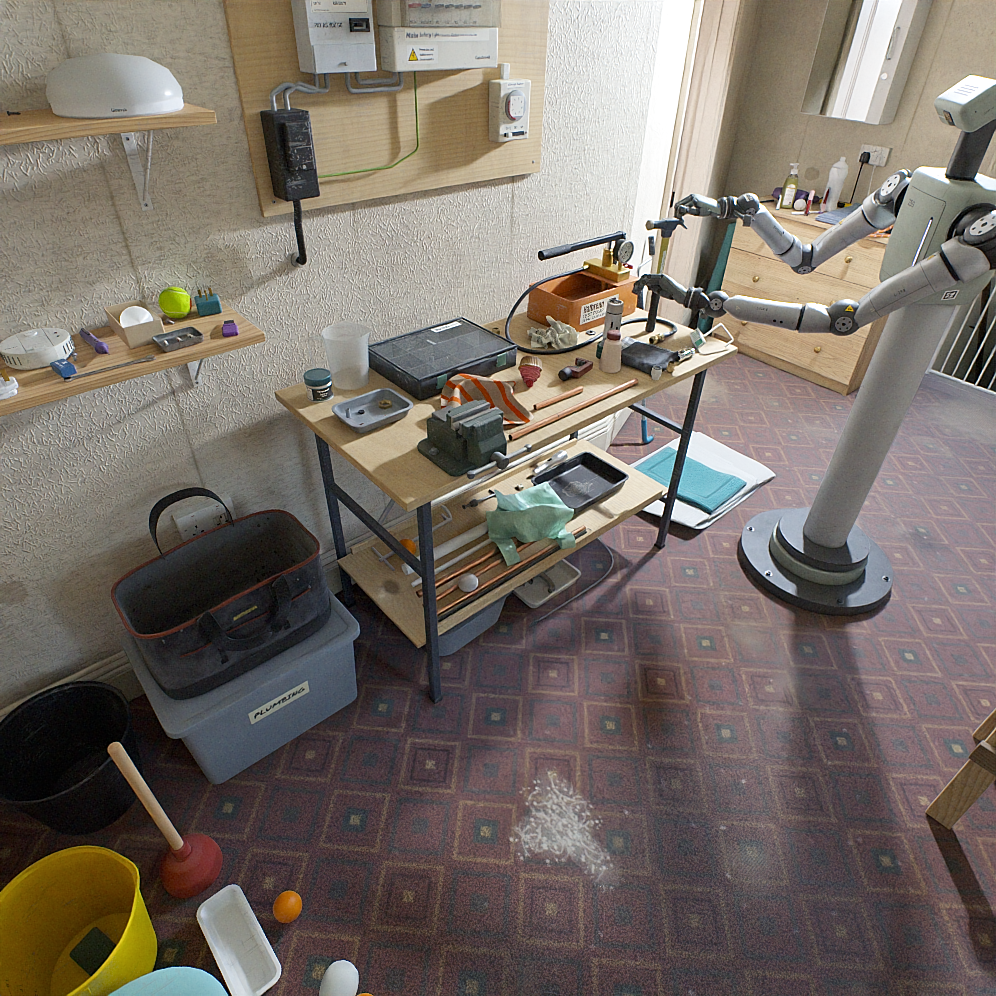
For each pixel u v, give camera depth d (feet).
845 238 6.433
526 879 4.963
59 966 4.390
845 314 5.405
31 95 3.622
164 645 4.566
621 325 6.751
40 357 3.919
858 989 4.415
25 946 4.162
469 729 5.986
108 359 4.073
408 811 5.363
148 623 5.358
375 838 5.181
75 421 4.649
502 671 6.513
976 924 4.744
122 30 3.748
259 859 5.024
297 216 4.851
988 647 6.883
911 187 5.492
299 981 4.392
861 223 6.234
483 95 5.479
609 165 6.939
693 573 7.696
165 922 4.649
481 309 6.741
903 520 8.589
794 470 9.457
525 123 5.723
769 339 11.918
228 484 5.759
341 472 6.564
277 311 5.273
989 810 5.449
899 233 5.635
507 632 6.916
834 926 4.732
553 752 5.822
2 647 5.090
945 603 7.391
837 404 11.077
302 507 6.449
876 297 5.254
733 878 4.995
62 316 4.274
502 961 4.523
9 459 4.477
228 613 4.833
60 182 3.913
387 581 6.366
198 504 5.627
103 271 4.306
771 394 11.295
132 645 5.401
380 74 4.825
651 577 7.627
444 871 4.995
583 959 4.544
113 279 4.369
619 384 5.737
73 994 3.605
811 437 10.198
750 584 7.571
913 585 7.615
